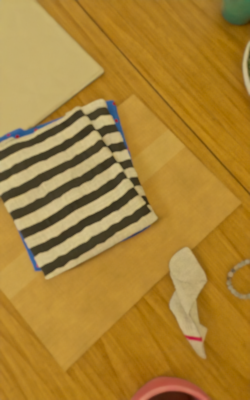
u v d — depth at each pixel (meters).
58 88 0.653
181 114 0.650
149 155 0.625
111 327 0.558
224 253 0.588
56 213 0.580
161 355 0.549
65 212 0.576
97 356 0.548
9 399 0.534
